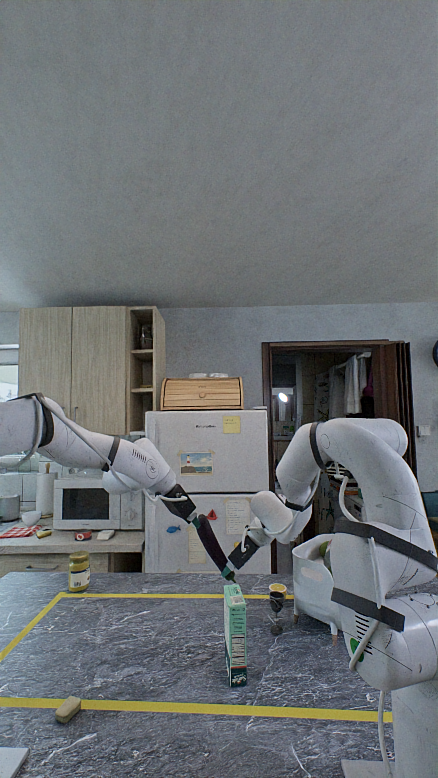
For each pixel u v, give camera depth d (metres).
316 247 1.420
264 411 1.462
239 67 0.699
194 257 1.489
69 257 1.475
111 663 0.813
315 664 0.800
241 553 0.919
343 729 0.634
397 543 0.463
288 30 0.636
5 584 1.224
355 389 2.315
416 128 0.852
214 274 1.663
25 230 1.268
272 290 1.879
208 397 1.515
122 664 0.809
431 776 0.435
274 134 0.860
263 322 2.128
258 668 0.789
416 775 0.446
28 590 1.176
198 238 1.336
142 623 0.971
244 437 1.456
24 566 1.511
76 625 0.968
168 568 1.426
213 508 1.438
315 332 2.115
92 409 1.795
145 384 2.107
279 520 0.818
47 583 1.224
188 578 1.242
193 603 1.072
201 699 0.705
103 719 0.663
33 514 1.820
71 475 1.779
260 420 1.459
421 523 0.493
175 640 0.893
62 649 0.867
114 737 0.625
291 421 3.331
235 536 1.428
